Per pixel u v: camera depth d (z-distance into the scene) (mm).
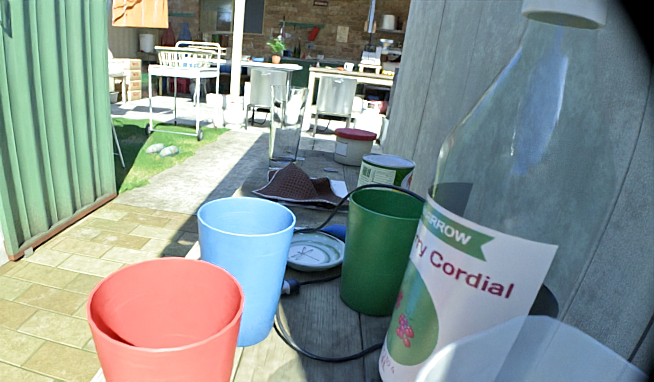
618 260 279
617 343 262
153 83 6756
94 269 1371
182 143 3361
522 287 152
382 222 305
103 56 1711
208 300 217
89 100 1692
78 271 1350
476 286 162
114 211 1879
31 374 891
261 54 7520
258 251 254
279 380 272
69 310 1142
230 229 321
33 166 1389
